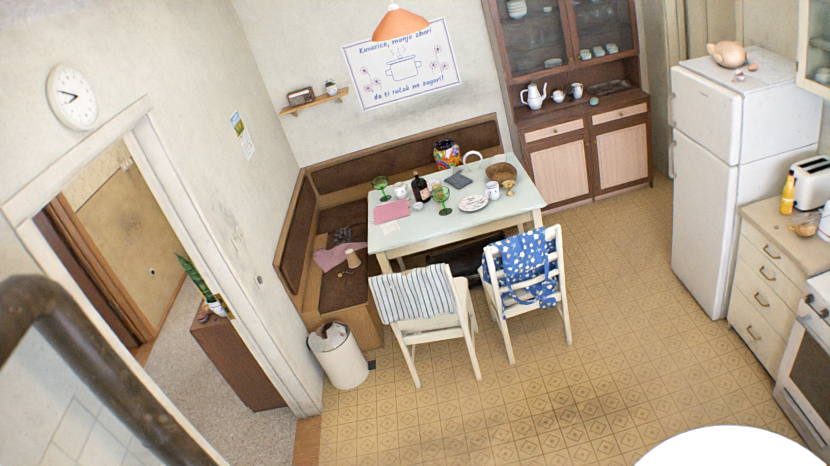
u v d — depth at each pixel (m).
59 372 1.088
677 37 3.253
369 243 2.980
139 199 4.376
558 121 3.534
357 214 3.973
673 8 3.135
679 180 2.589
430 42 3.562
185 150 2.139
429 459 2.449
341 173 4.027
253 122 3.173
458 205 3.028
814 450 1.724
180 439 1.225
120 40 1.747
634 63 3.517
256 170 3.014
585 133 3.599
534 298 2.696
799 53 1.665
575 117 3.524
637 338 2.709
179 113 2.155
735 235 2.238
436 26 3.501
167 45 2.159
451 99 3.821
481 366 2.897
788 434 1.898
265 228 2.916
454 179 3.315
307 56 3.549
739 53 1.988
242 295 2.366
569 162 3.722
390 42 3.541
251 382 2.885
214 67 2.703
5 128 1.082
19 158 1.120
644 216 3.636
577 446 2.265
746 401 2.129
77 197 3.481
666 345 2.597
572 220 3.866
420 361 3.070
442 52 3.611
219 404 3.185
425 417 2.691
